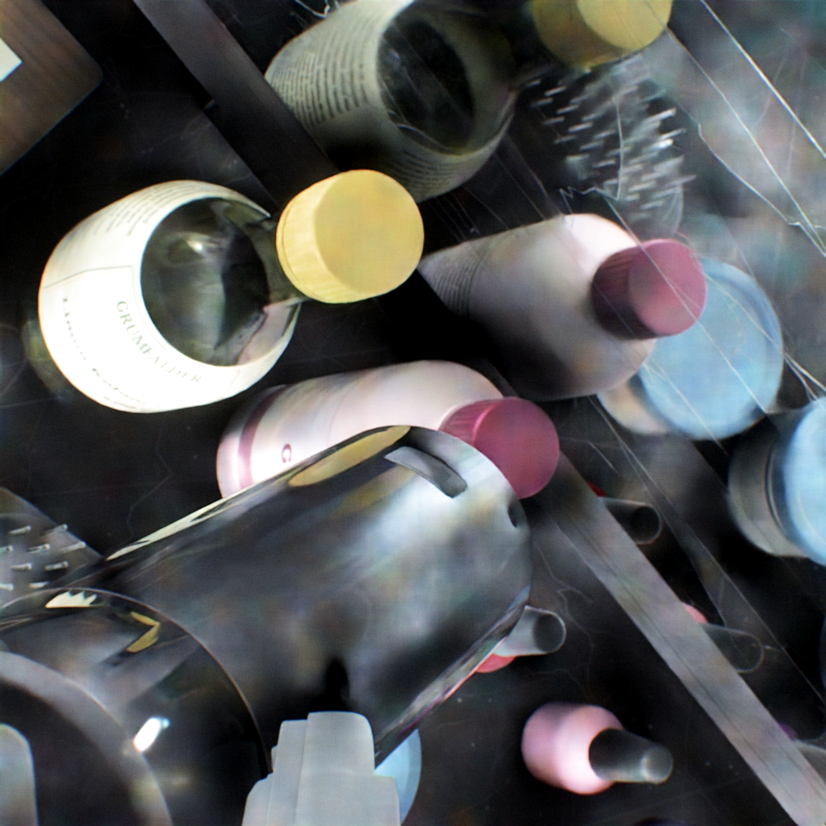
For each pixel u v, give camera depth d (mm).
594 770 634
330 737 215
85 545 586
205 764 212
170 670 217
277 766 208
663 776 613
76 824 204
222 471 615
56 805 204
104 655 212
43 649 208
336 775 202
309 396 569
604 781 646
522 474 493
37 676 204
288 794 200
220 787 213
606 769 627
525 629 598
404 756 600
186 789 206
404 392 523
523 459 493
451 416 506
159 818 202
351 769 207
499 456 490
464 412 501
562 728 644
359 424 521
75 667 207
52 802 205
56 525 582
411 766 599
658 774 612
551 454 497
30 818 134
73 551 576
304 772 204
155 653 217
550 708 662
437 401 522
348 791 198
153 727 206
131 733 203
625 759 617
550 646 596
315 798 196
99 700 203
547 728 651
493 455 489
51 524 579
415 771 600
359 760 212
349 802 195
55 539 573
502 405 491
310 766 206
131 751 202
